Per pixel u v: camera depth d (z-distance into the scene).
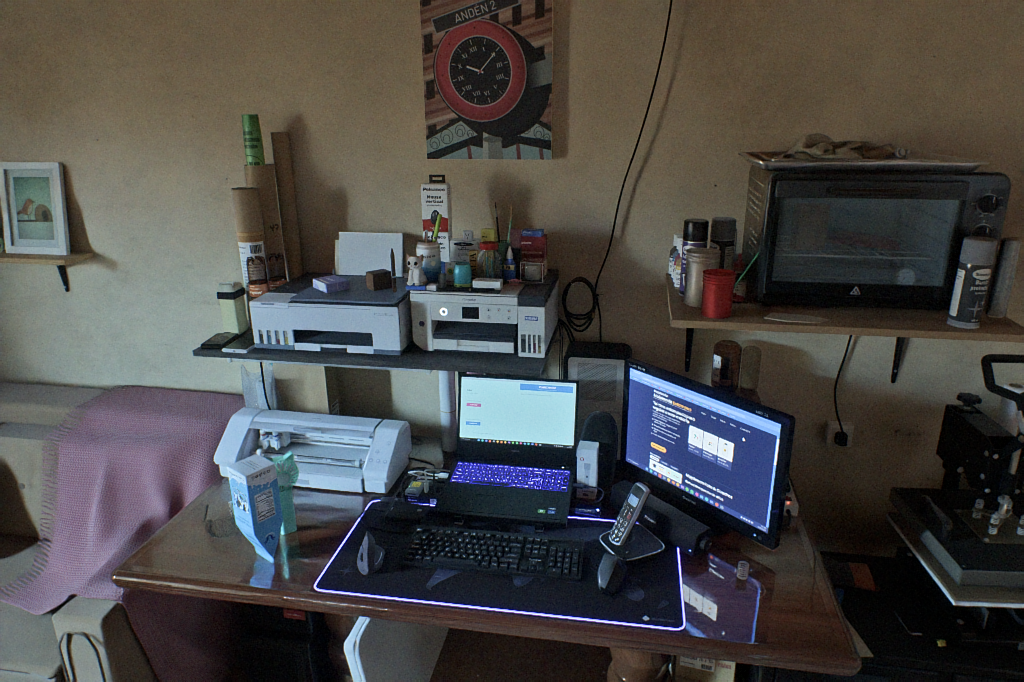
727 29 1.866
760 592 1.605
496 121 2.015
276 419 2.137
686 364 2.175
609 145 2.014
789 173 1.618
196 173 2.264
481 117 2.019
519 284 1.932
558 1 1.916
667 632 1.485
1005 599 1.670
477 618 1.539
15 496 2.310
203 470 2.148
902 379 2.080
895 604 1.858
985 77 1.798
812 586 1.623
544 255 1.999
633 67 1.936
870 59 1.831
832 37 1.830
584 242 2.115
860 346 2.070
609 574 1.593
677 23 1.883
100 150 2.297
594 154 2.029
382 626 2.010
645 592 1.602
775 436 1.625
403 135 2.108
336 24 2.039
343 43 2.053
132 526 2.118
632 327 2.174
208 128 2.209
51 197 2.353
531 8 1.903
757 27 1.852
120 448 2.181
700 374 2.184
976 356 2.022
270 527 1.686
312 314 1.911
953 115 1.838
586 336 2.209
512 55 1.950
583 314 2.117
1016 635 1.698
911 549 1.887
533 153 2.026
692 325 1.638
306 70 2.097
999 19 1.754
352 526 1.868
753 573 1.670
